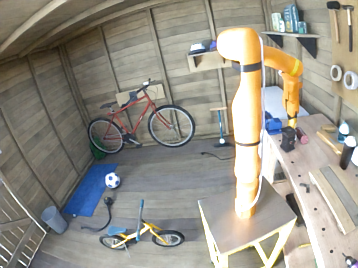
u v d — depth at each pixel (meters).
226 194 0.900
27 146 1.849
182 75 2.666
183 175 2.431
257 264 1.183
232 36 0.412
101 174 2.786
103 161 3.143
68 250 1.576
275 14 1.541
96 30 2.411
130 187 2.422
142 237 1.692
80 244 1.657
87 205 2.206
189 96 2.816
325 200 0.666
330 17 0.828
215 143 2.890
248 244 0.647
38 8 0.826
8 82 1.570
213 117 2.944
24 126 1.832
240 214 0.738
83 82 2.861
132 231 1.777
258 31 2.208
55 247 1.604
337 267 0.373
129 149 3.322
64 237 1.748
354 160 0.732
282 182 1.609
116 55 2.597
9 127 1.552
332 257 0.422
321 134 1.045
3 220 1.222
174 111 2.917
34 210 1.737
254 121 0.505
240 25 2.207
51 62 2.366
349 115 0.964
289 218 0.666
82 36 2.464
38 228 1.703
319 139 1.055
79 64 2.705
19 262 1.188
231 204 0.836
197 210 1.882
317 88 1.399
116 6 1.701
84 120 3.124
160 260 1.429
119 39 2.470
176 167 2.609
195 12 2.195
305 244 0.973
